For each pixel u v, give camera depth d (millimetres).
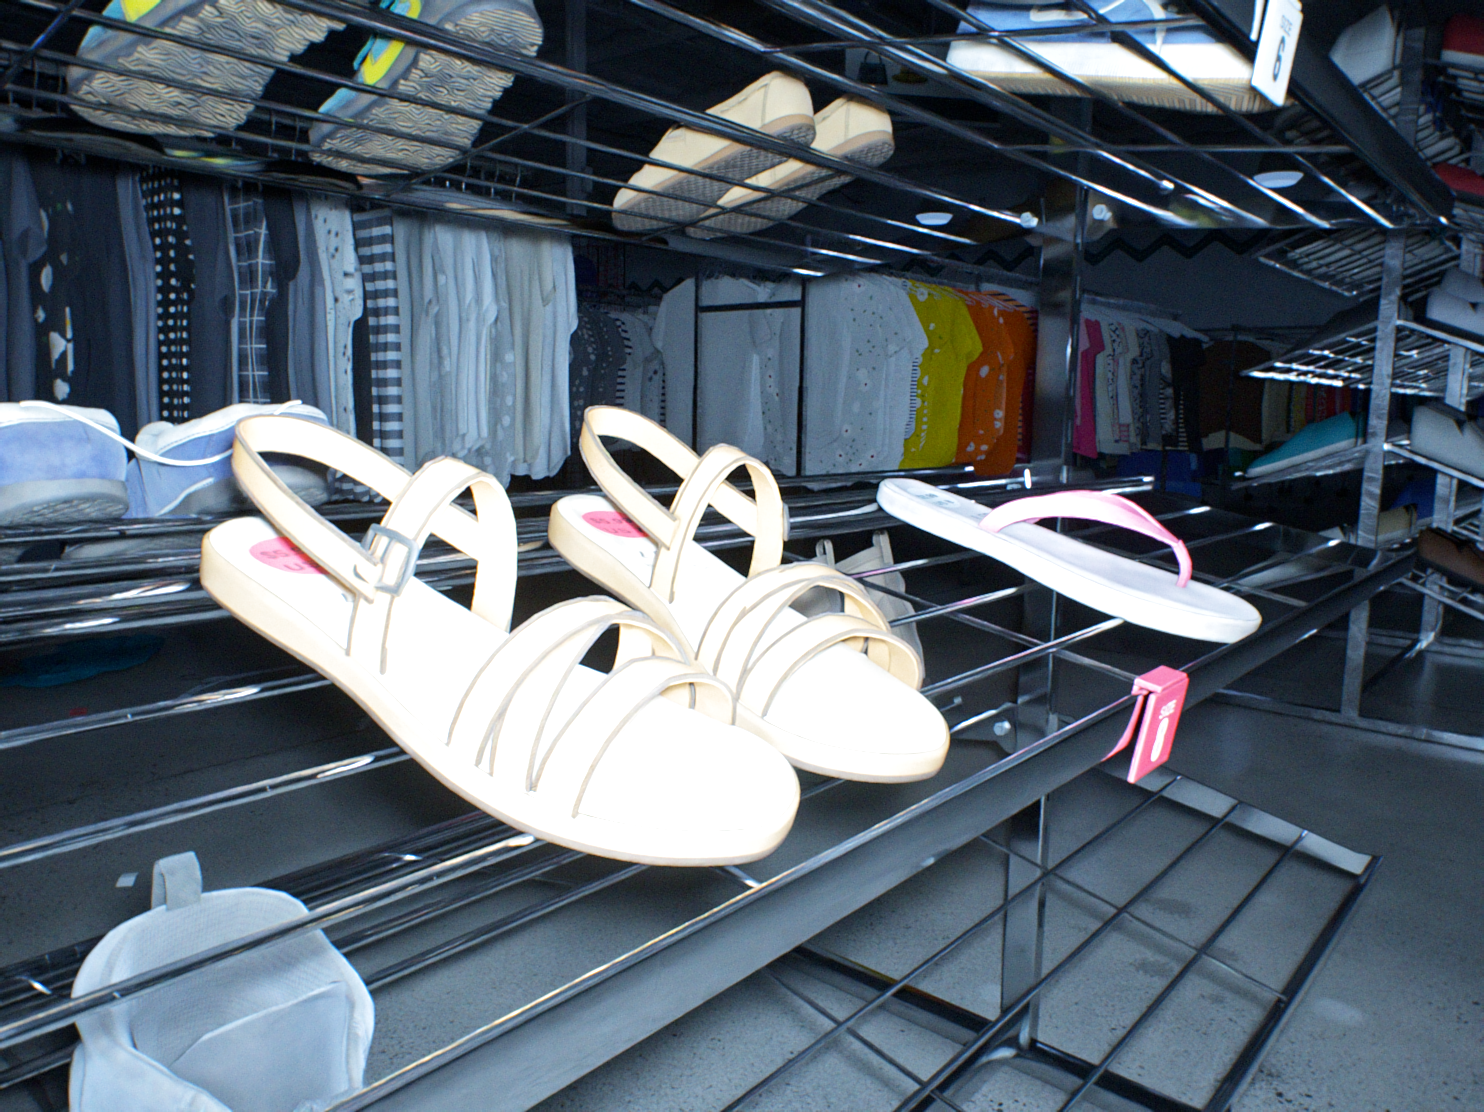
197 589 385
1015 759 359
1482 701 2938
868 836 292
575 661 300
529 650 300
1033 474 1168
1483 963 1528
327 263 2197
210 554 371
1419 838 1977
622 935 1565
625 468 12639
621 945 1536
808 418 3730
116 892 1672
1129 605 600
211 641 3388
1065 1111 615
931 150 18637
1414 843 1953
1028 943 1223
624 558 461
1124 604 601
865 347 3606
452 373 2425
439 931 1567
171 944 379
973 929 774
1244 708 2827
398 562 320
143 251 1931
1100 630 578
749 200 1068
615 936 1562
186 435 587
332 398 2243
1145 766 461
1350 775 2316
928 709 391
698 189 1013
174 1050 413
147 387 1925
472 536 371
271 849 1841
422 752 307
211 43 618
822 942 1555
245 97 694
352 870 950
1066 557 650
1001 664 492
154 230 1944
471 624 367
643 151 19616
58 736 308
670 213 1062
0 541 514
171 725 2521
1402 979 1481
